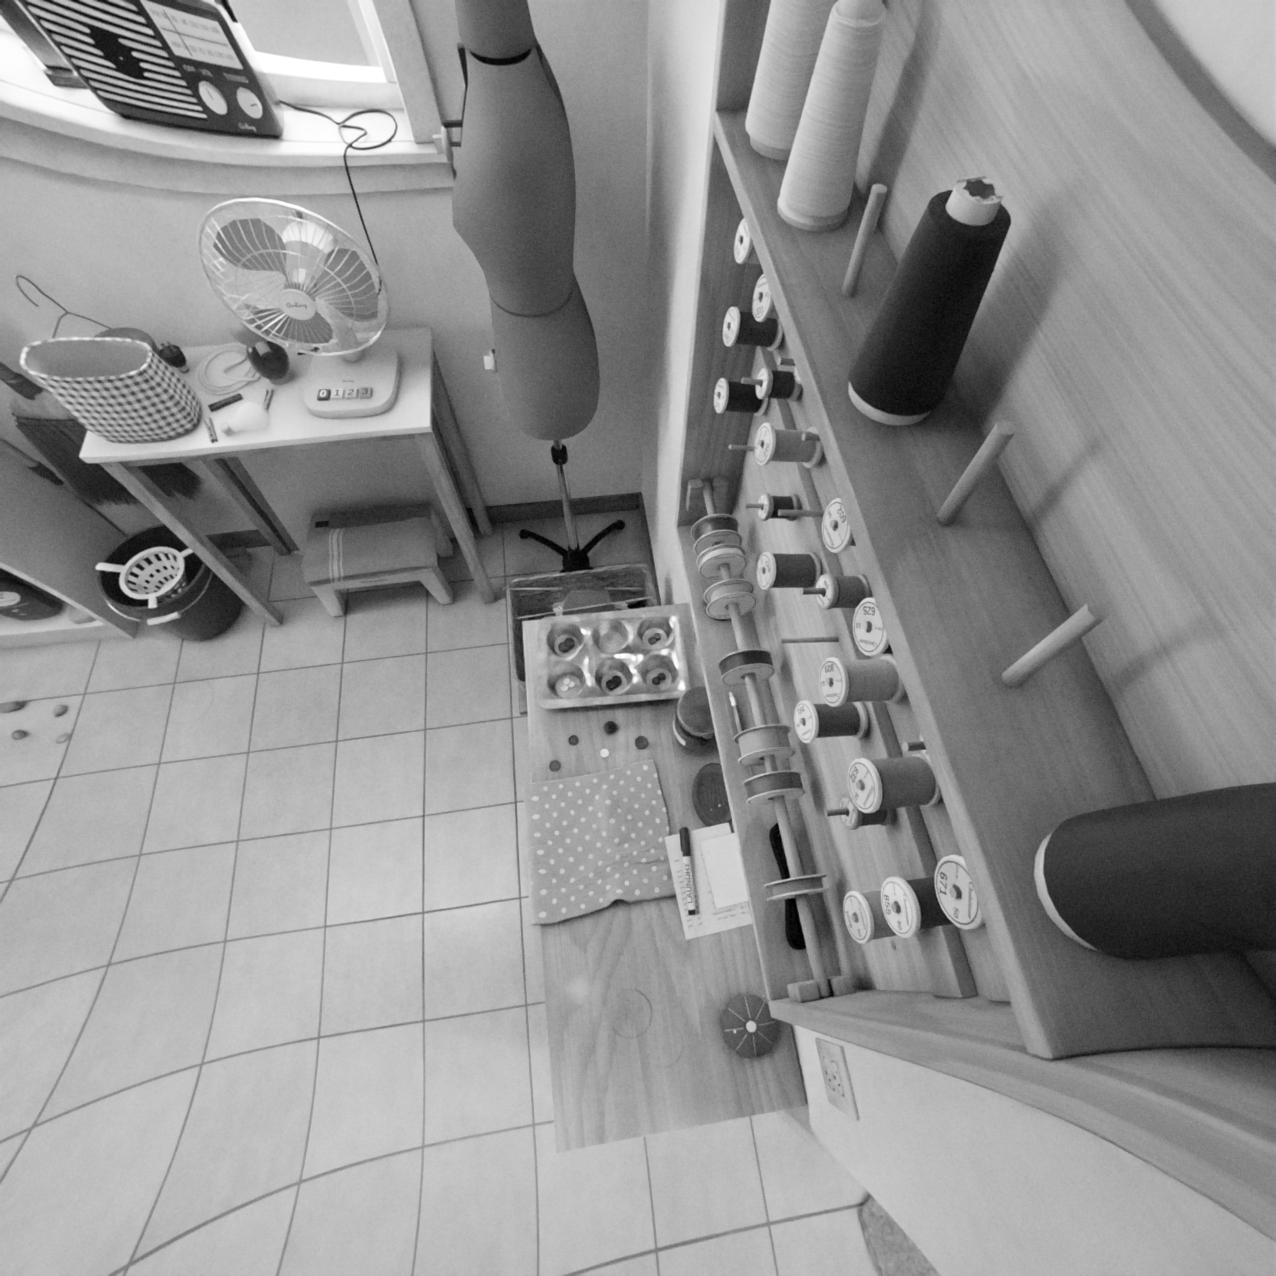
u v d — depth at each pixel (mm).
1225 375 211
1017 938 231
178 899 1725
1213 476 218
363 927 1714
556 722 1151
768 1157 1524
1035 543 310
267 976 1652
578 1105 902
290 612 2122
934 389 320
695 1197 1486
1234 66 222
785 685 757
